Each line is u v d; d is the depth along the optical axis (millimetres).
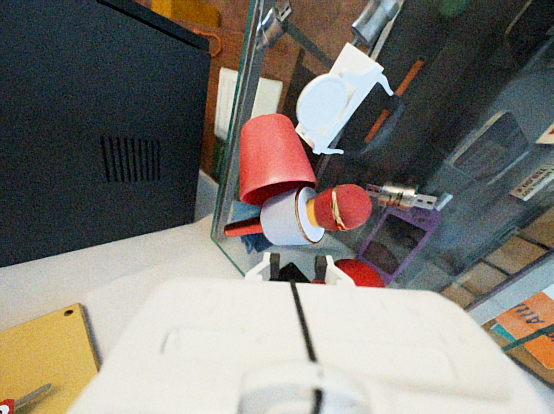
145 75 318
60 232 359
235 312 110
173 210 507
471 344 93
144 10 278
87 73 274
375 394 76
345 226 211
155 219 484
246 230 312
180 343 97
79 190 343
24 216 312
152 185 430
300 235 228
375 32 183
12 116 250
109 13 257
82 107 289
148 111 348
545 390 517
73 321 294
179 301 116
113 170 364
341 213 202
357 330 102
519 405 69
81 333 286
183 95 372
